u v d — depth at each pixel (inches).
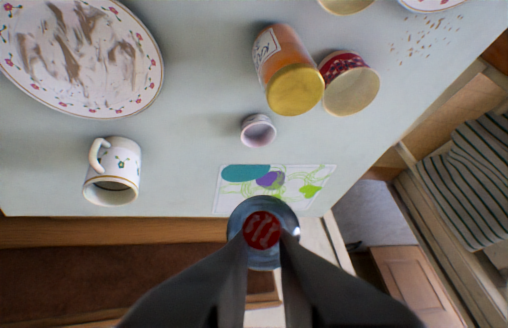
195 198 25.89
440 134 75.38
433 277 140.21
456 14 15.80
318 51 16.11
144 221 48.88
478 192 34.62
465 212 35.63
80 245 43.19
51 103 15.03
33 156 18.67
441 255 72.93
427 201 78.86
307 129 21.13
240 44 14.99
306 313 2.74
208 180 24.05
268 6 13.70
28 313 35.10
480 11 15.93
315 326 2.52
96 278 39.66
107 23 12.80
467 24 16.43
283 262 4.42
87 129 17.66
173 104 17.29
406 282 132.40
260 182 25.55
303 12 14.22
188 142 20.08
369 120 21.52
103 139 16.86
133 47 13.73
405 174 85.74
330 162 25.03
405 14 15.25
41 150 18.38
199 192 25.23
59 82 14.65
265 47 13.22
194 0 12.95
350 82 18.02
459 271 69.03
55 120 16.76
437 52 17.60
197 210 27.62
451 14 15.74
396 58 17.41
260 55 13.37
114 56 14.15
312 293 2.69
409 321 2.22
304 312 2.83
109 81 15.16
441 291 136.05
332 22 14.89
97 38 13.35
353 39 15.88
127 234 46.50
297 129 20.94
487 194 33.98
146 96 15.72
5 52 12.77
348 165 25.91
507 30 39.84
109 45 13.69
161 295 2.69
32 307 35.53
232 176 24.10
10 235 41.29
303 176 25.98
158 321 2.26
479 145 33.24
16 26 12.15
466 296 67.25
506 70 45.12
